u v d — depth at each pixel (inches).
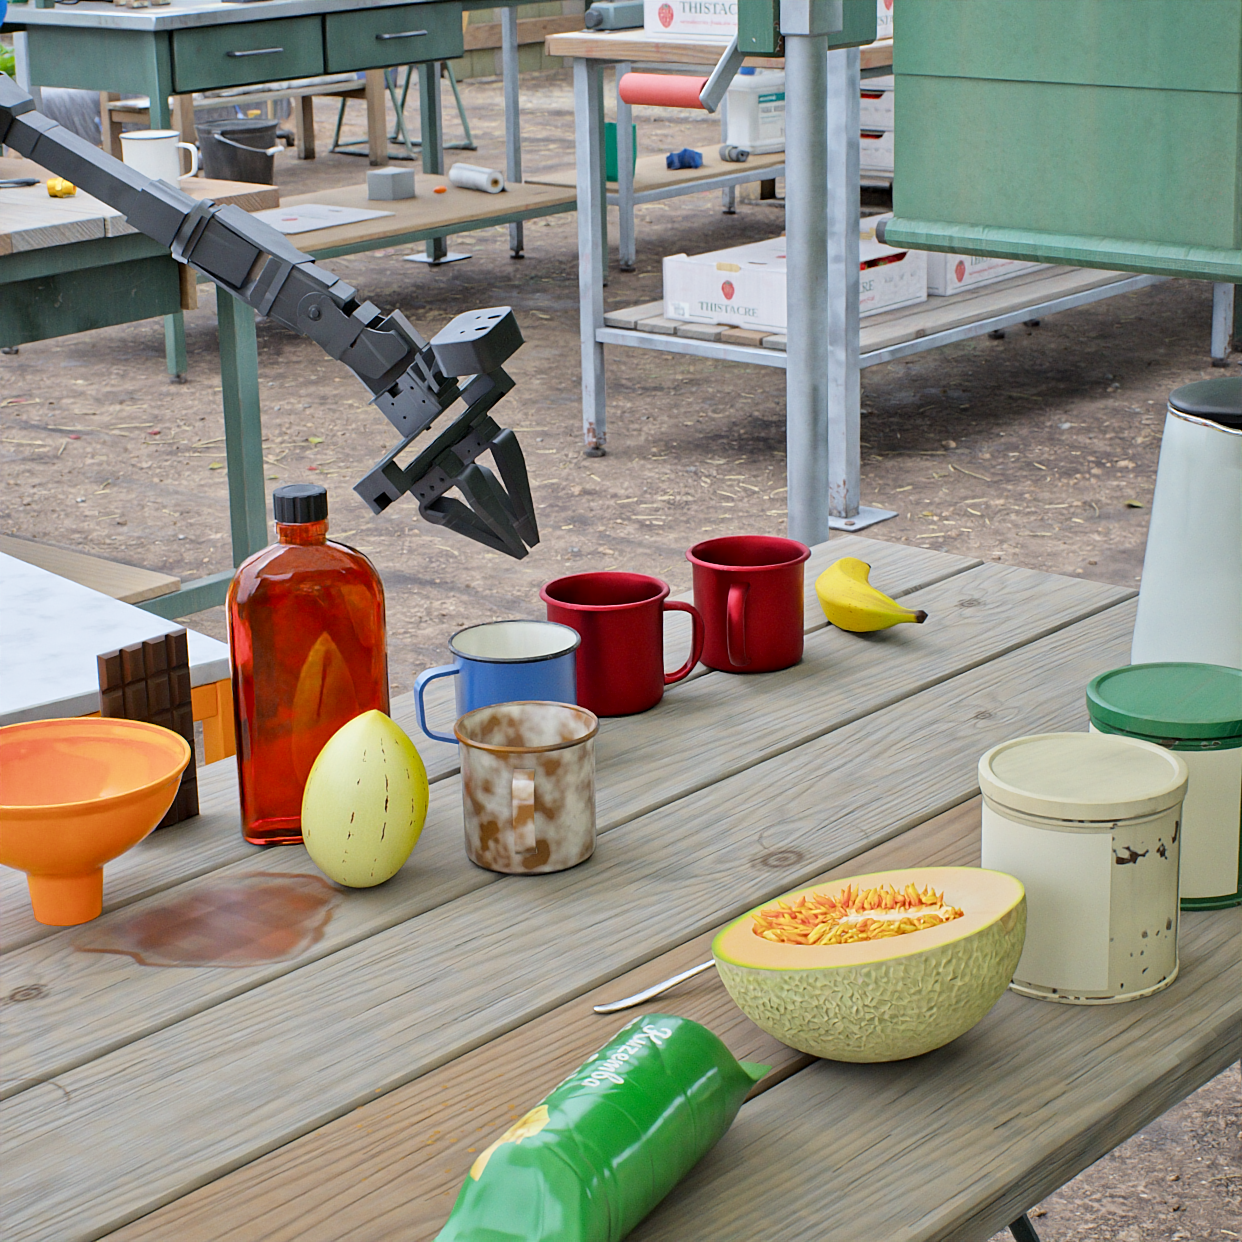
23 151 72.86
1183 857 60.66
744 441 233.57
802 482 99.48
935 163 95.78
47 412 251.44
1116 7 89.75
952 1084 53.23
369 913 62.01
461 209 291.69
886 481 219.09
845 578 81.43
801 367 98.33
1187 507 69.97
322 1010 57.16
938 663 78.35
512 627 72.25
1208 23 87.76
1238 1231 105.92
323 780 62.09
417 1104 52.98
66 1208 49.43
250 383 160.67
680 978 57.46
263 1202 49.46
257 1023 56.63
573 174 326.84
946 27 94.15
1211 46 87.87
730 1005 56.90
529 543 75.40
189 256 73.30
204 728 77.78
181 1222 48.84
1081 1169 51.80
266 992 58.08
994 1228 49.66
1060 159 92.51
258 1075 54.35
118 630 79.44
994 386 252.04
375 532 208.14
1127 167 90.91
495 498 73.96
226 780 70.56
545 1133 46.04
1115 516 207.54
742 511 211.42
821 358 98.36
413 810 62.26
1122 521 205.99
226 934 61.02
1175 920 57.29
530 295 302.84
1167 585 70.75
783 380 256.89
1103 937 56.10
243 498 162.05
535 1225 45.18
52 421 247.78
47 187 155.56
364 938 60.95
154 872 64.68
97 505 217.95
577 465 226.86
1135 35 89.54
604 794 68.91
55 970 59.44
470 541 205.06
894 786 68.94
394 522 211.01
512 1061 54.66
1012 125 93.43
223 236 73.19
